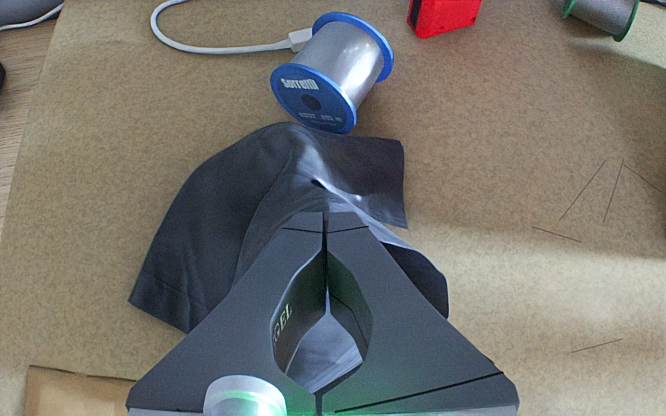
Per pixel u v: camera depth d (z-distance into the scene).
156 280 0.290
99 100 0.361
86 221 0.322
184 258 0.291
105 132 0.350
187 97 0.362
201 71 0.371
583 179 0.342
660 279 0.312
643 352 0.292
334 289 0.160
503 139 0.353
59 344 0.289
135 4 0.401
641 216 0.331
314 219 0.169
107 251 0.314
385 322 0.128
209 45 0.382
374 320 0.129
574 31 0.400
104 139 0.347
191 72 0.371
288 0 0.402
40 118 0.355
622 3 0.354
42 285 0.303
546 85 0.374
